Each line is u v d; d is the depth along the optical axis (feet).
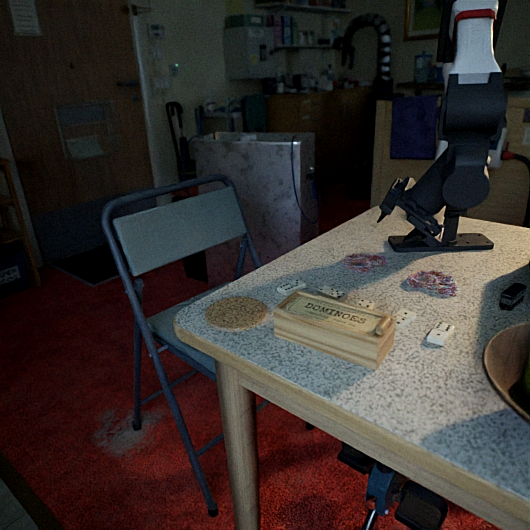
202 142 5.793
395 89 14.331
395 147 7.520
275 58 13.076
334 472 4.265
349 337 1.841
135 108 9.985
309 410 2.056
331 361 1.897
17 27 7.836
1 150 8.072
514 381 1.573
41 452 4.654
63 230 9.385
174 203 3.887
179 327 2.213
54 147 8.831
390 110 7.459
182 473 4.333
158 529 3.817
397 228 3.341
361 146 15.085
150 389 5.494
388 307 2.287
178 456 4.525
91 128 8.894
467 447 1.450
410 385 1.736
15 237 7.828
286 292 2.439
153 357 3.674
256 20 11.218
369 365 1.836
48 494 4.184
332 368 1.854
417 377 1.777
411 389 1.715
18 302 7.768
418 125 7.164
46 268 9.080
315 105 12.508
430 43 13.191
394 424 1.555
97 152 9.254
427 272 2.544
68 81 8.729
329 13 14.067
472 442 1.467
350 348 1.859
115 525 3.868
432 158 7.219
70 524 3.895
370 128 11.905
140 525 3.858
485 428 1.520
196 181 4.107
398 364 1.858
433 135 7.034
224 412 2.523
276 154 5.520
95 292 7.988
